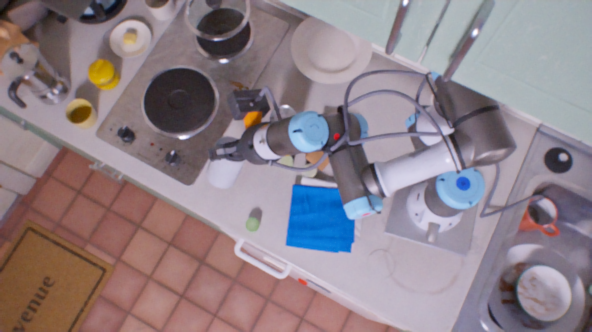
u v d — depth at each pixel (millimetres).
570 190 1119
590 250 1241
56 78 1145
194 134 1162
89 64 1228
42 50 1242
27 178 2011
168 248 1990
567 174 1130
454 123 729
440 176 908
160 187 1133
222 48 1215
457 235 1076
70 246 1993
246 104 851
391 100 1184
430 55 569
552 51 463
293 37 1129
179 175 1136
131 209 2039
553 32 440
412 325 1037
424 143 917
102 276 1956
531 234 1256
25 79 1059
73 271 1964
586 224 1216
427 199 992
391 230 1082
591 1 390
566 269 1210
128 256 1983
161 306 1925
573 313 1181
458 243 1071
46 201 2055
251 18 1252
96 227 2020
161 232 2009
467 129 705
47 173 2090
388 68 1209
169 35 1242
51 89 1143
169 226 2015
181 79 1193
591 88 481
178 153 1152
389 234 1081
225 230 1208
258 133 809
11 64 1053
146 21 1260
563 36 438
